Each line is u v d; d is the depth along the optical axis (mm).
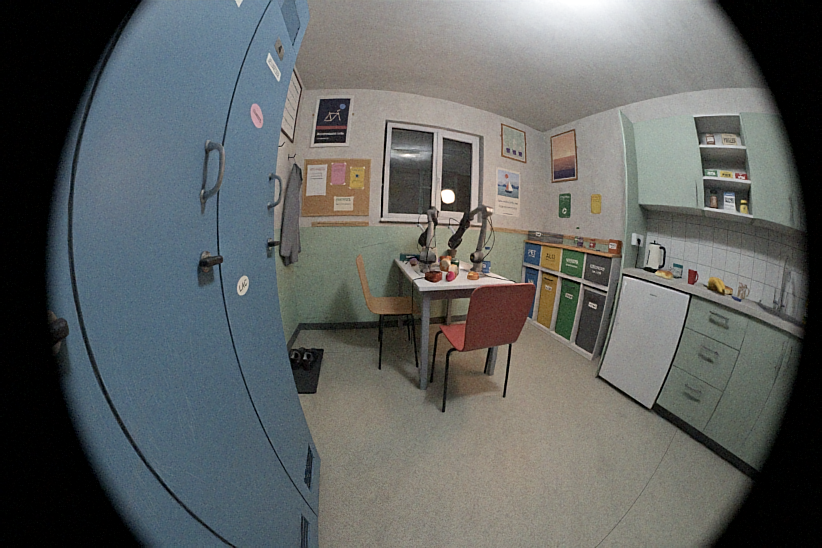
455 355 1945
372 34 1087
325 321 2241
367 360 1790
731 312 354
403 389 1469
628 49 622
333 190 2023
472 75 1627
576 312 1917
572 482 640
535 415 1169
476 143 2400
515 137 2473
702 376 497
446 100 2158
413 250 2383
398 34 1114
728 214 423
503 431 1078
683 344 701
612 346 1298
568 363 1699
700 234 786
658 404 821
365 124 1984
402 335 2288
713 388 382
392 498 678
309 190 1948
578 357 1770
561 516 485
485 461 885
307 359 1515
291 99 1393
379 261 2301
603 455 721
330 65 1390
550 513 520
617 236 1707
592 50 841
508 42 1093
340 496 640
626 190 1148
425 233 2009
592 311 1747
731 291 423
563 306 2135
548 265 2329
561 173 2387
